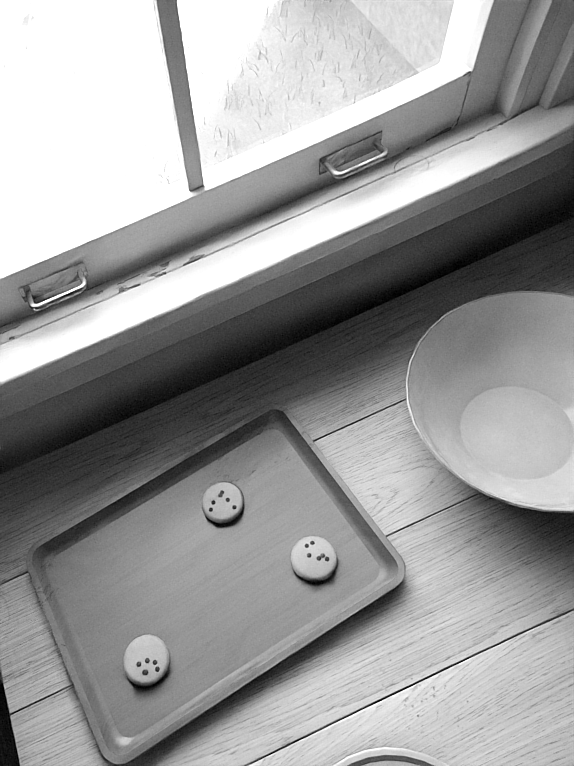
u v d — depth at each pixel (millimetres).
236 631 764
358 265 920
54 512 880
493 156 790
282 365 938
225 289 765
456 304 941
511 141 796
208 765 703
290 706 719
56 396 885
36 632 804
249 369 944
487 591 745
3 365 754
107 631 788
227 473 866
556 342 832
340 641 743
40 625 807
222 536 824
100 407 942
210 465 875
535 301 820
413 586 760
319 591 772
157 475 858
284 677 734
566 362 831
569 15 743
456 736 681
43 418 911
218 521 825
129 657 755
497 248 1023
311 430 880
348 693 716
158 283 778
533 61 767
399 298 962
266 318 931
